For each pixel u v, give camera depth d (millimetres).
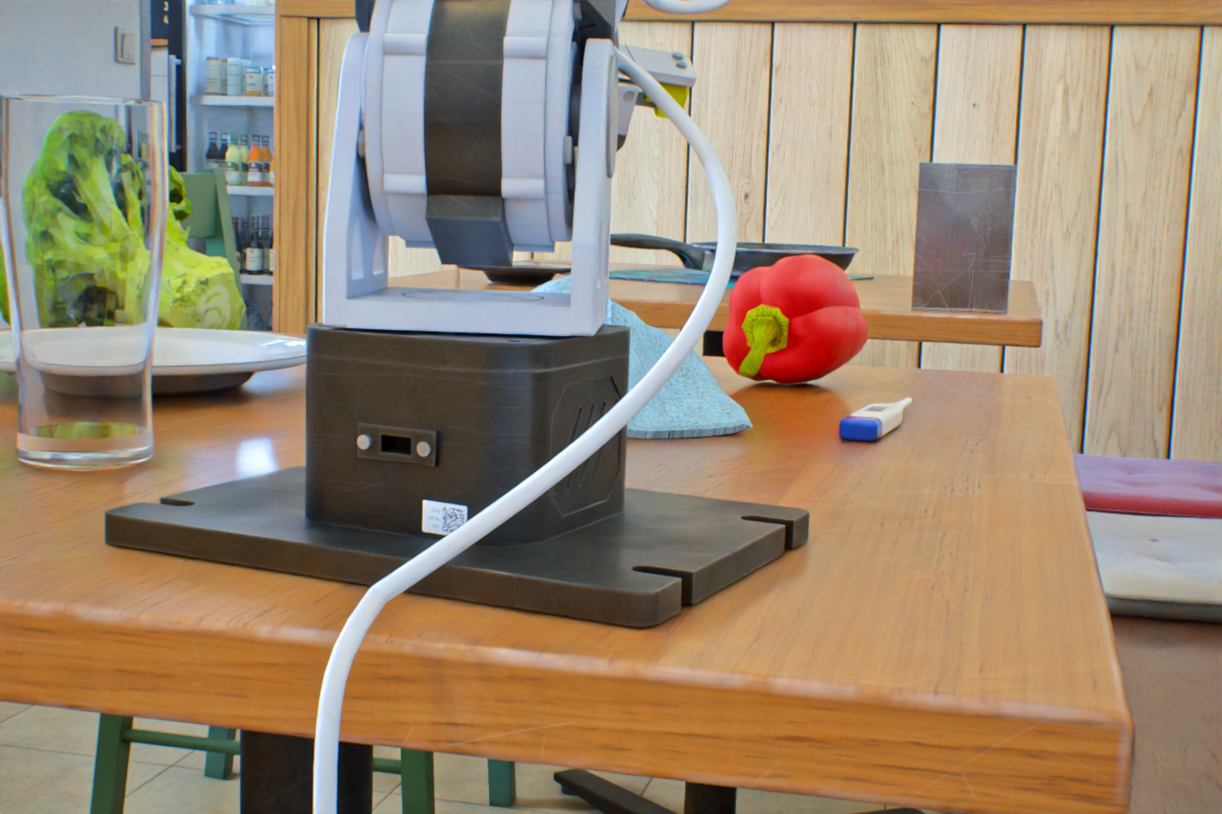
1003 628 424
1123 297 2402
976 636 416
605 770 388
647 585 418
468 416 454
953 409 853
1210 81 2338
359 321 467
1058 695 369
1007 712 363
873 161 2463
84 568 457
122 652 413
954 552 512
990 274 1552
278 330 2713
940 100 2430
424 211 477
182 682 410
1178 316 2389
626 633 408
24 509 532
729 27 2489
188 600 426
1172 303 2387
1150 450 2420
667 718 381
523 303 474
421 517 464
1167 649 1516
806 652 397
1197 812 1114
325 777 351
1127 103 2368
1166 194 2371
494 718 392
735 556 462
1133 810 1114
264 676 405
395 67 460
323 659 400
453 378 455
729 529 489
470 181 467
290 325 2706
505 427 452
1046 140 2401
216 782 2301
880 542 524
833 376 986
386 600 386
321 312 2704
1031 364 2445
